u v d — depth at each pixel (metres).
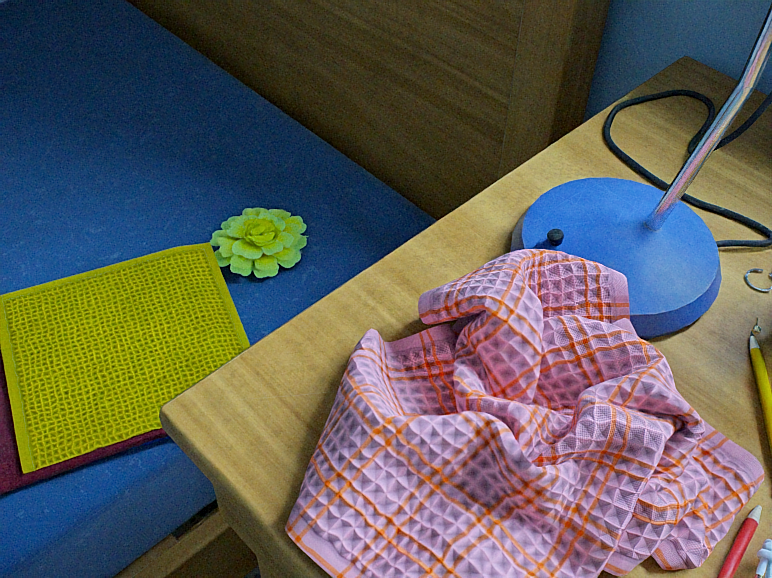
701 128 0.693
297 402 0.515
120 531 0.833
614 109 0.708
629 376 0.463
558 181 0.654
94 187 1.059
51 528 0.767
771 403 0.512
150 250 0.988
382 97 1.060
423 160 1.064
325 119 1.184
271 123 1.150
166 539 0.923
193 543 0.888
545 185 0.650
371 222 1.025
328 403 0.515
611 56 0.860
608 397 0.458
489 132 0.946
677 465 0.451
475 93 0.930
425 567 0.430
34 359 0.848
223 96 1.189
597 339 0.495
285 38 1.153
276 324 0.918
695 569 0.449
